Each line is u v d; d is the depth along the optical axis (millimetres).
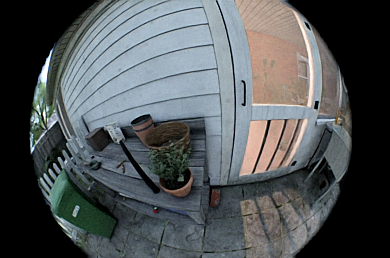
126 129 758
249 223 600
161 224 750
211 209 858
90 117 830
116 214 782
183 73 526
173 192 249
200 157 478
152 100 636
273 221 492
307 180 607
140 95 627
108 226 513
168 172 245
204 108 622
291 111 491
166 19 325
